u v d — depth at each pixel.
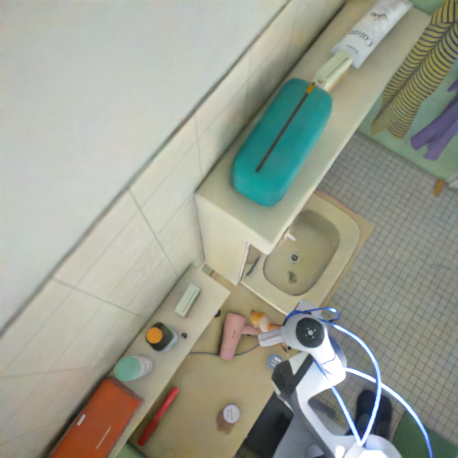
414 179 2.741
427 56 1.935
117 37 0.334
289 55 0.774
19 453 0.773
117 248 0.590
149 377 1.049
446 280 2.510
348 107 0.810
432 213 2.659
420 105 2.334
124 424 0.950
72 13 0.280
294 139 0.648
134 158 0.487
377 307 2.453
